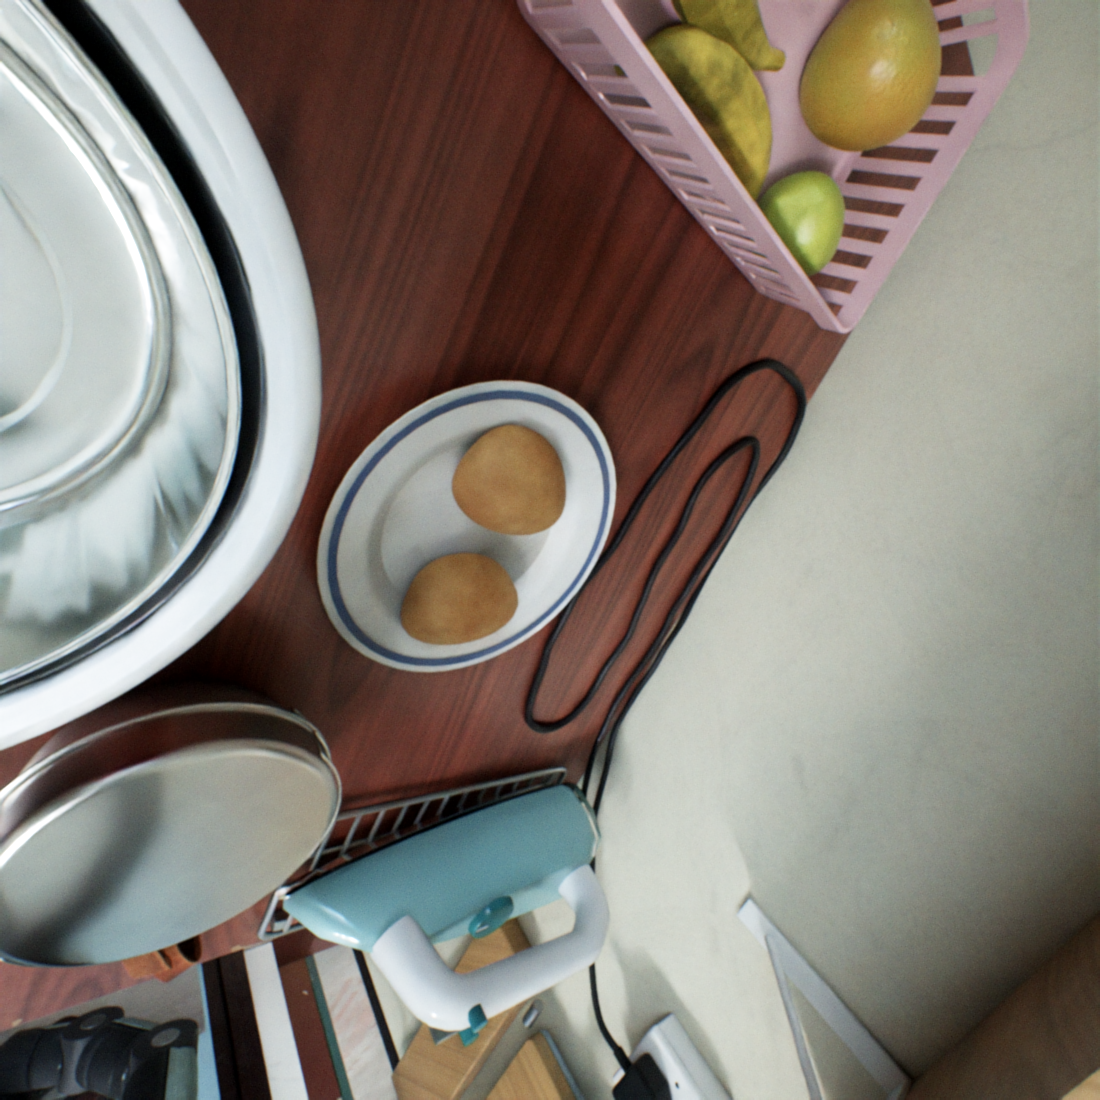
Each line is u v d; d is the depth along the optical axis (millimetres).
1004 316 419
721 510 505
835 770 464
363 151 217
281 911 438
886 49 269
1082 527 374
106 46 103
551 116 249
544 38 226
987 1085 288
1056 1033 267
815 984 450
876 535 464
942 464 436
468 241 257
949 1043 391
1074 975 302
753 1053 484
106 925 254
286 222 115
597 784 641
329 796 295
